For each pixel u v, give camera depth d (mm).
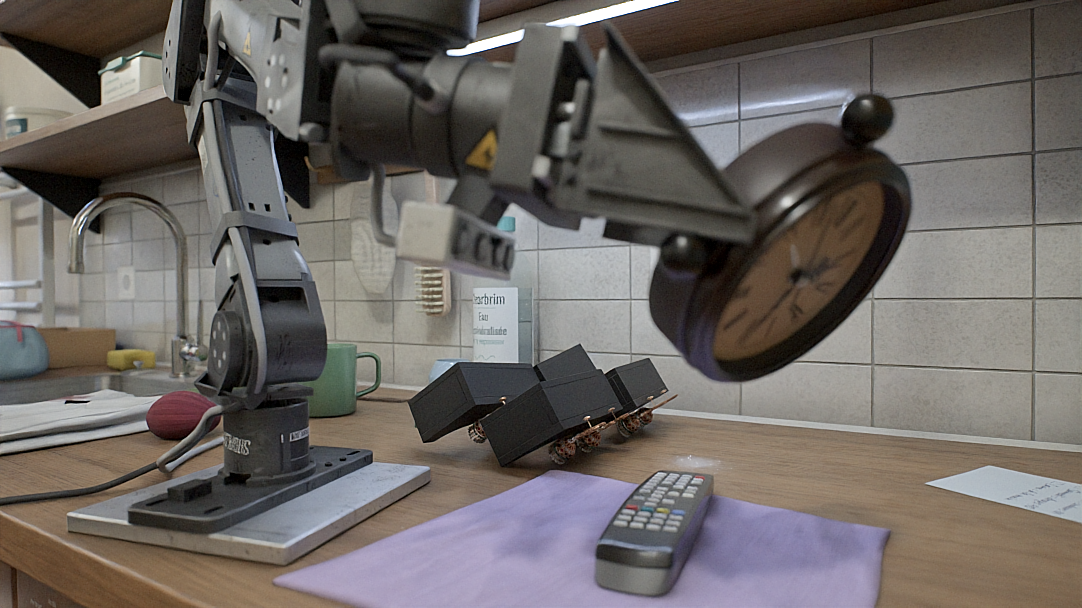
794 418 776
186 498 425
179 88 529
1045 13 640
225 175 496
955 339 687
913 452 637
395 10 292
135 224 1584
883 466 587
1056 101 637
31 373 1322
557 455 597
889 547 400
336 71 318
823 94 753
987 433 673
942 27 688
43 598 531
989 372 671
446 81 293
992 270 668
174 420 702
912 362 709
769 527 434
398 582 351
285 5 456
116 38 1551
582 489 524
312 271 1234
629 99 262
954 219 686
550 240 953
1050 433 644
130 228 1597
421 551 399
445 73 295
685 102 841
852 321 740
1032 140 649
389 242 341
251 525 410
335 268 1200
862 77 730
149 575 366
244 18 438
